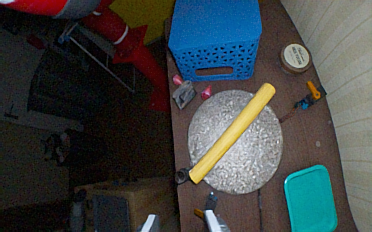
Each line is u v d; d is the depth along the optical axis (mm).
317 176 193
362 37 119
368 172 131
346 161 165
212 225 68
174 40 250
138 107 1468
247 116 207
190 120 327
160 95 1351
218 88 311
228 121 278
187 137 322
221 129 281
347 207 157
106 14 515
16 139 1158
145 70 881
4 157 997
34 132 1404
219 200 266
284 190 204
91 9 148
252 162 244
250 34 188
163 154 1228
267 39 279
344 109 163
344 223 155
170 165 1179
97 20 483
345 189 164
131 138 1430
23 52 1066
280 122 243
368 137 128
